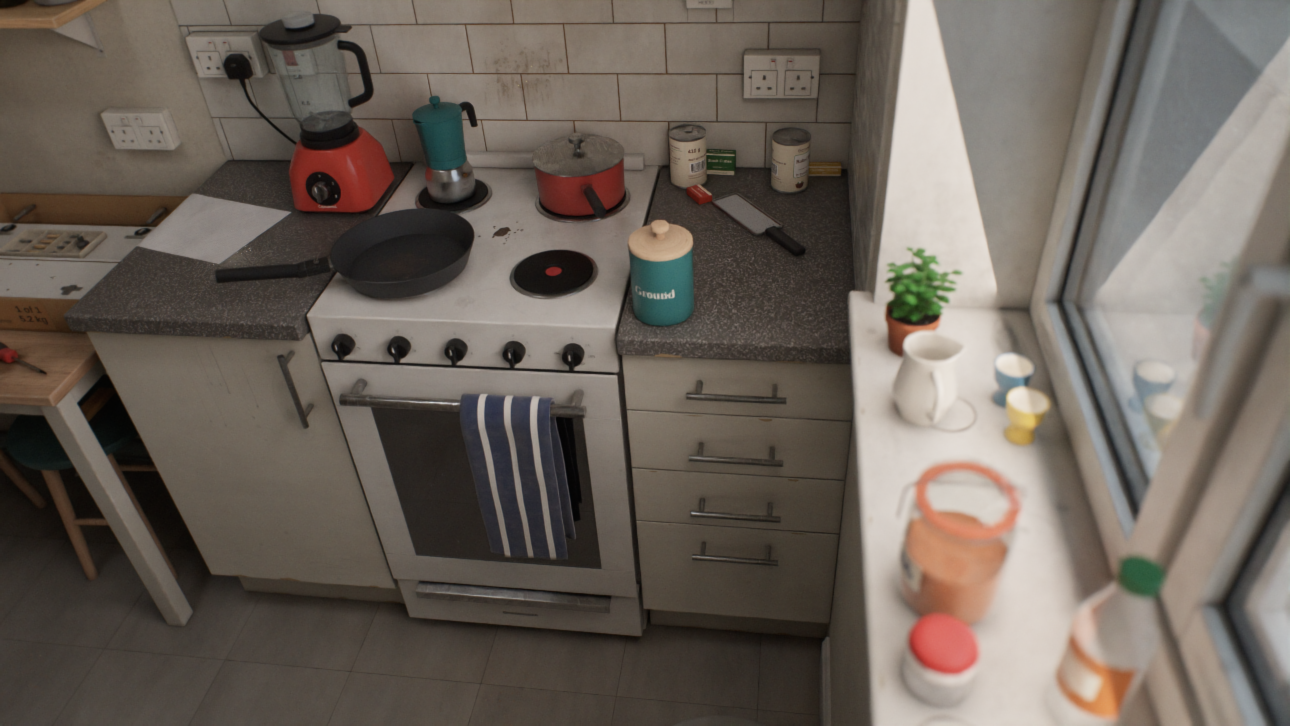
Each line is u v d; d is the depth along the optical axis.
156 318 1.666
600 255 1.752
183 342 1.732
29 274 1.987
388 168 1.993
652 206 1.894
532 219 1.873
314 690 2.093
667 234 1.527
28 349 1.888
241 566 2.140
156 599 2.189
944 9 1.088
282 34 1.741
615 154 1.849
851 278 1.653
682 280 1.524
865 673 1.253
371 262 1.749
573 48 1.895
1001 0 1.073
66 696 2.113
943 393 1.102
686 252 1.500
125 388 1.829
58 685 2.137
